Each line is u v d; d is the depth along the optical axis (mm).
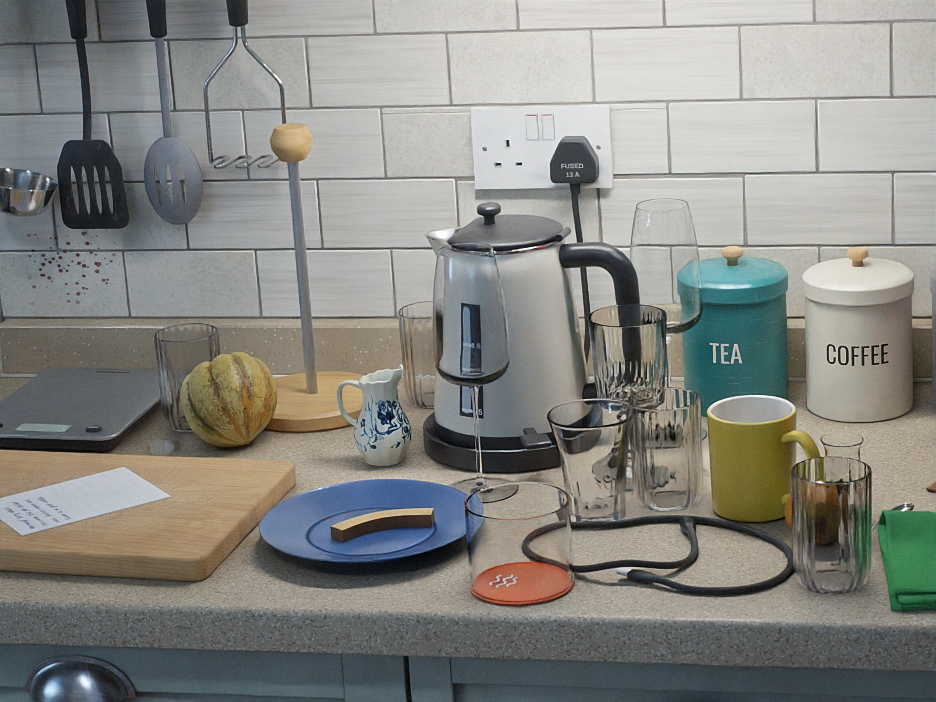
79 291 2679
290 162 2441
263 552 2149
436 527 2160
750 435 2114
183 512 2196
